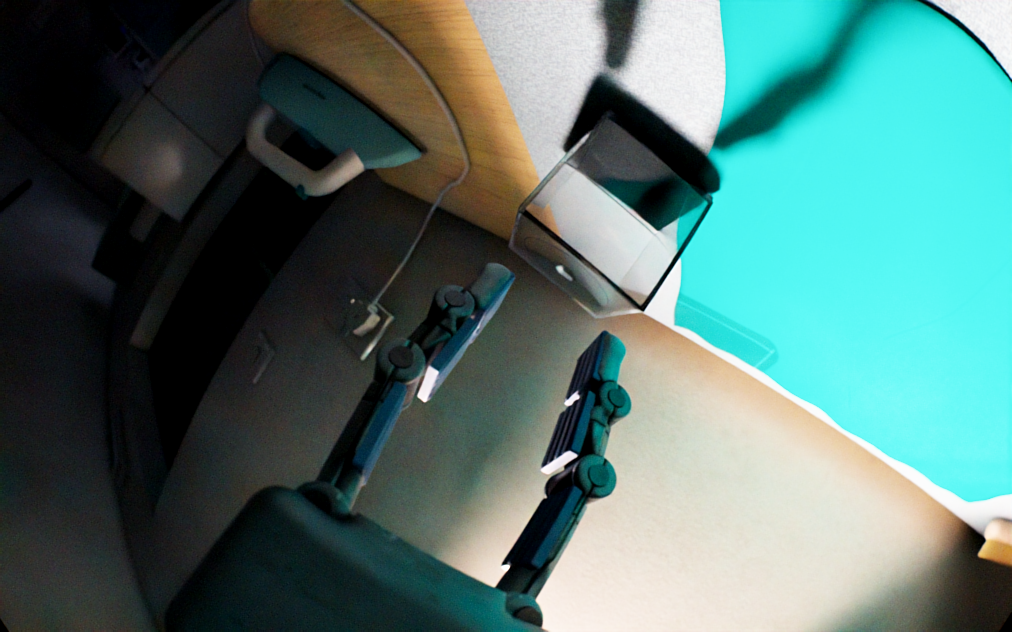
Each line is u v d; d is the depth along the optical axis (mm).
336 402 536
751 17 79
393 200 689
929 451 144
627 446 379
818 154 106
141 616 416
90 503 570
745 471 318
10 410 379
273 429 560
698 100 134
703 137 151
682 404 377
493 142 316
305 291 673
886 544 193
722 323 287
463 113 300
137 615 405
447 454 444
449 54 231
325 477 79
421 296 563
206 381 999
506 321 496
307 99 375
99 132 1861
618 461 376
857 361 173
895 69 50
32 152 1088
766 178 140
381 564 56
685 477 342
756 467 315
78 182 1846
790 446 308
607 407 120
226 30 946
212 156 1214
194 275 1293
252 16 324
